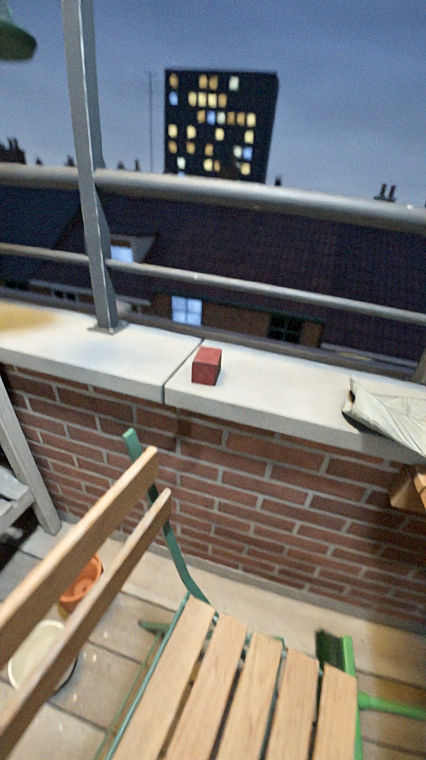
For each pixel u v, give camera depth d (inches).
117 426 26.52
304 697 15.79
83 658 28.21
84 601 11.02
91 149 20.37
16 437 29.10
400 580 28.43
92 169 21.03
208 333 102.76
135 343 26.78
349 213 18.65
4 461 36.22
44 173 21.98
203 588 35.70
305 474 23.73
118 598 33.51
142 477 14.00
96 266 25.16
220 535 32.01
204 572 37.39
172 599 34.20
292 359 27.79
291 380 24.15
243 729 14.39
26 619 8.79
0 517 29.11
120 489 12.38
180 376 22.58
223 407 20.90
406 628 33.40
